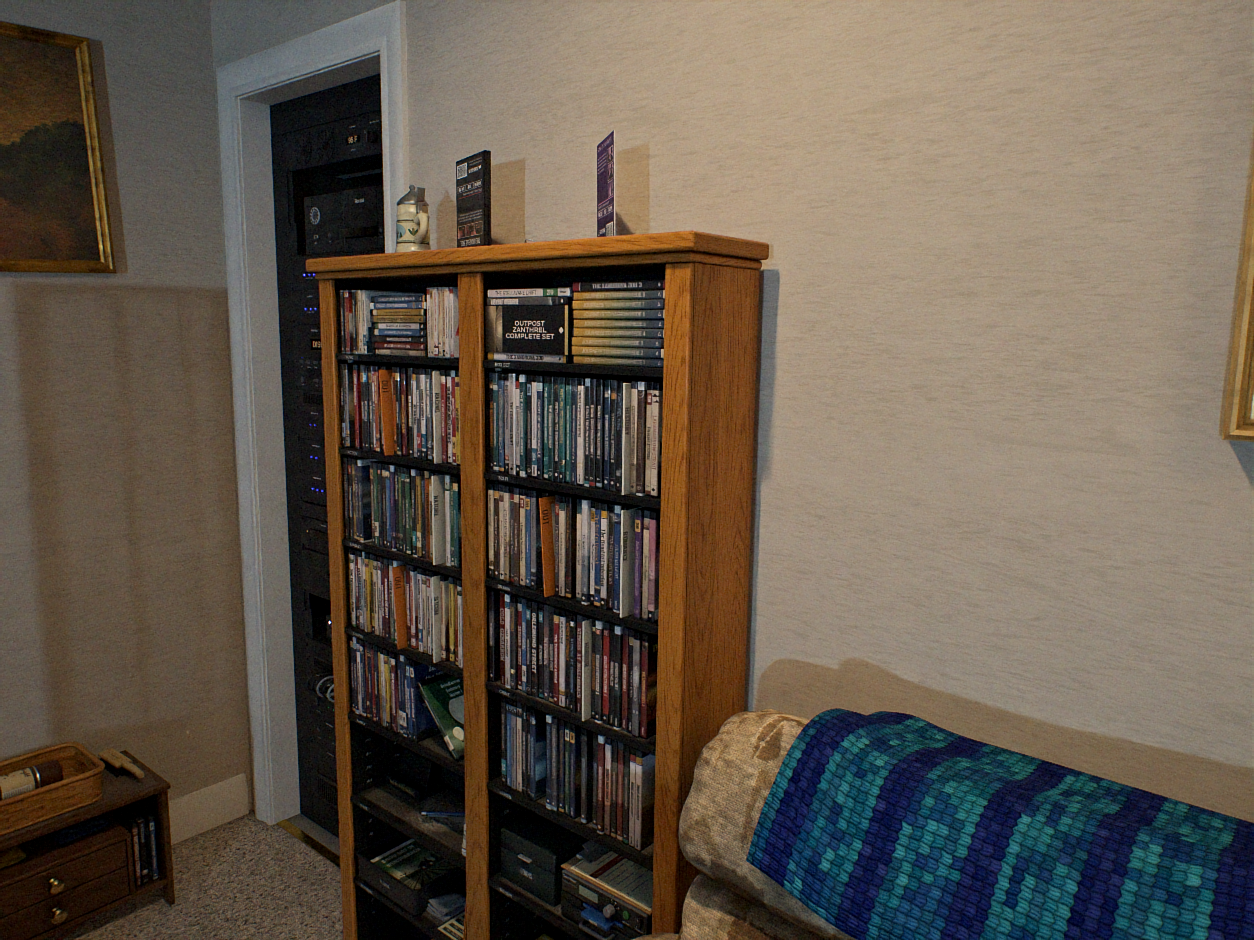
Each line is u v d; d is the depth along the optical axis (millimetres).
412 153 1892
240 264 2385
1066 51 1078
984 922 867
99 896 2114
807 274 1330
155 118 2294
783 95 1324
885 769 1007
